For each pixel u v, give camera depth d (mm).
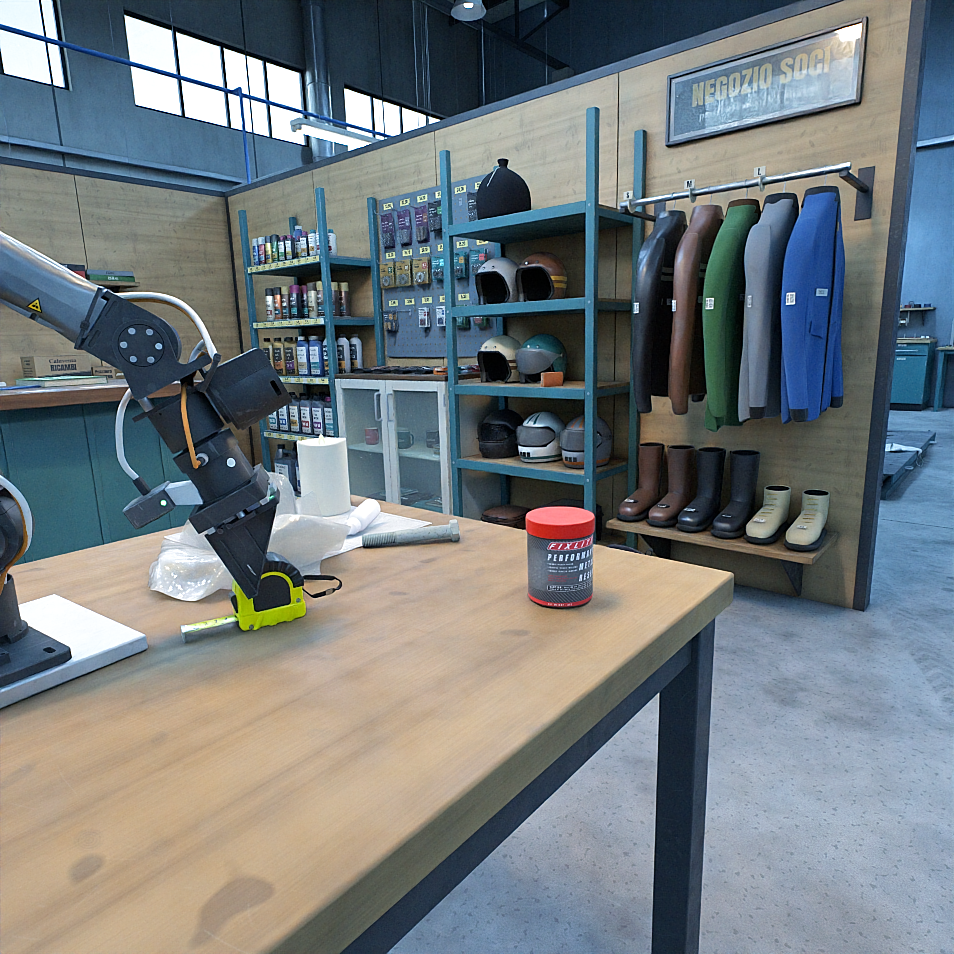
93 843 388
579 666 578
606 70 2772
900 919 1193
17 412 2042
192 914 337
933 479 4598
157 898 348
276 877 359
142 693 555
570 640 628
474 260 3344
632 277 2821
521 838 1414
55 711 532
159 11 8053
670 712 813
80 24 7438
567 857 1359
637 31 10336
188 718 516
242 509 618
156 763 461
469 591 759
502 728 490
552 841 1403
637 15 10292
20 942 324
